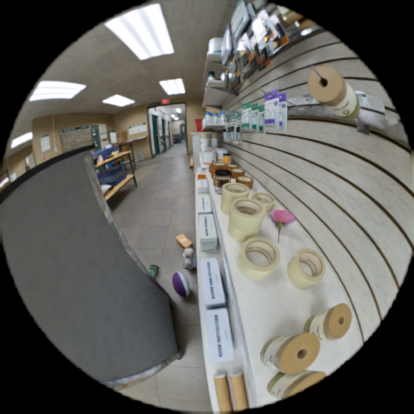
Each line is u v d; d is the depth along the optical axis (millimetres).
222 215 456
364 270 79
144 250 931
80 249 111
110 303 128
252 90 539
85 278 99
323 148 231
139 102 2921
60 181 82
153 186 2094
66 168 93
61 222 81
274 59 227
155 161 4072
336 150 184
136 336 132
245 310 177
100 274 141
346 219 175
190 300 606
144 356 93
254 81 480
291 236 344
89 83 645
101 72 578
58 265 54
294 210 411
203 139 1386
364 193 118
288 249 302
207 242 686
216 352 188
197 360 252
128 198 1731
